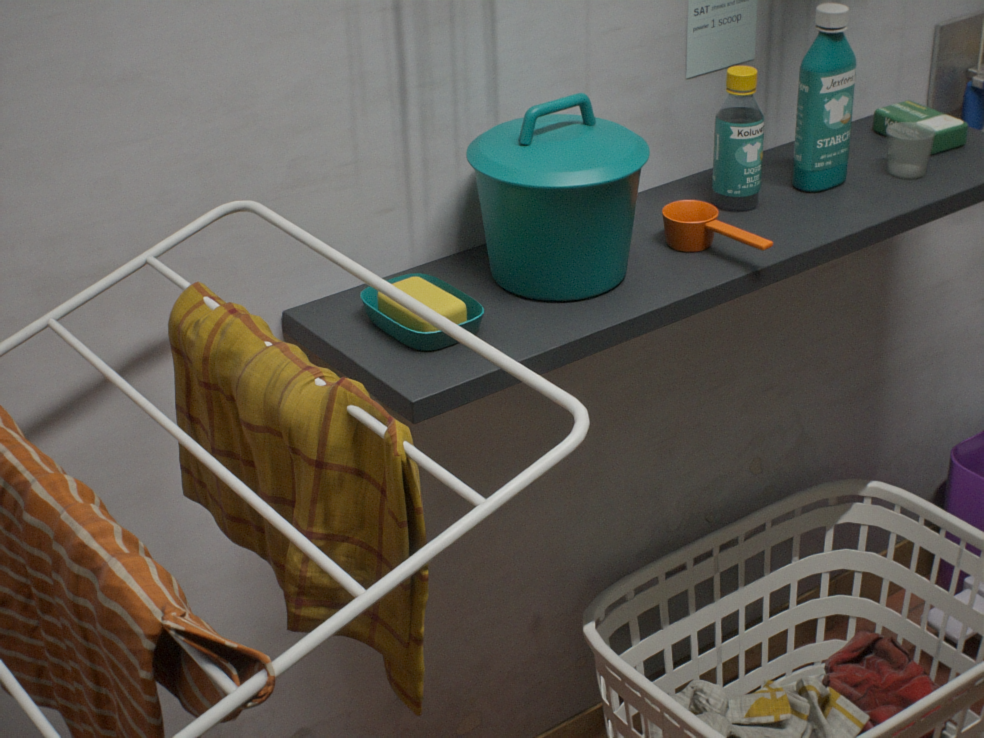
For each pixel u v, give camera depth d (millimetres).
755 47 1873
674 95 1824
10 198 1395
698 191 1842
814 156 1806
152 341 1536
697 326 1999
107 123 1423
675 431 2051
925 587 2212
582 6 1695
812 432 2228
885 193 1825
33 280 1438
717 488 2148
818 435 2239
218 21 1450
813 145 1800
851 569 2281
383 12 1550
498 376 1501
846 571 2407
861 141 1962
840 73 1770
